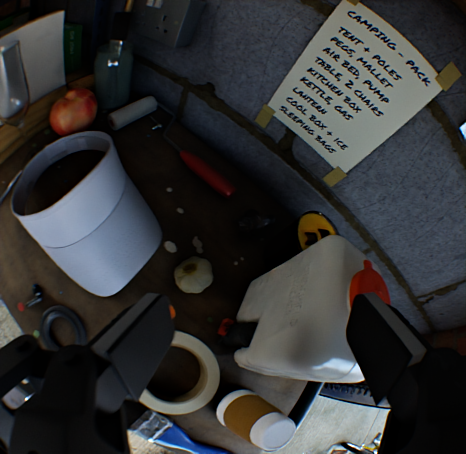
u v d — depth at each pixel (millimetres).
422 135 167
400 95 154
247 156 355
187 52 256
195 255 280
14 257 157
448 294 259
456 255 213
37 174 205
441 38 69
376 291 128
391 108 172
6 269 143
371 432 966
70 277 194
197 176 335
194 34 225
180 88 318
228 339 222
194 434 162
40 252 183
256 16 172
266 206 366
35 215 128
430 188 198
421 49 98
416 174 203
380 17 100
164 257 261
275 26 174
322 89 208
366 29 122
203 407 189
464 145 129
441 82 106
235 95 281
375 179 249
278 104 256
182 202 305
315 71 196
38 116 216
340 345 108
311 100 227
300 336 121
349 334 63
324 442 848
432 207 210
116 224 200
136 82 354
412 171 205
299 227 260
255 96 267
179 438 144
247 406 161
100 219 183
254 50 213
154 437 132
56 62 176
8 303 128
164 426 146
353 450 659
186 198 310
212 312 255
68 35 212
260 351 148
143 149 315
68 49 248
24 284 154
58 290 179
